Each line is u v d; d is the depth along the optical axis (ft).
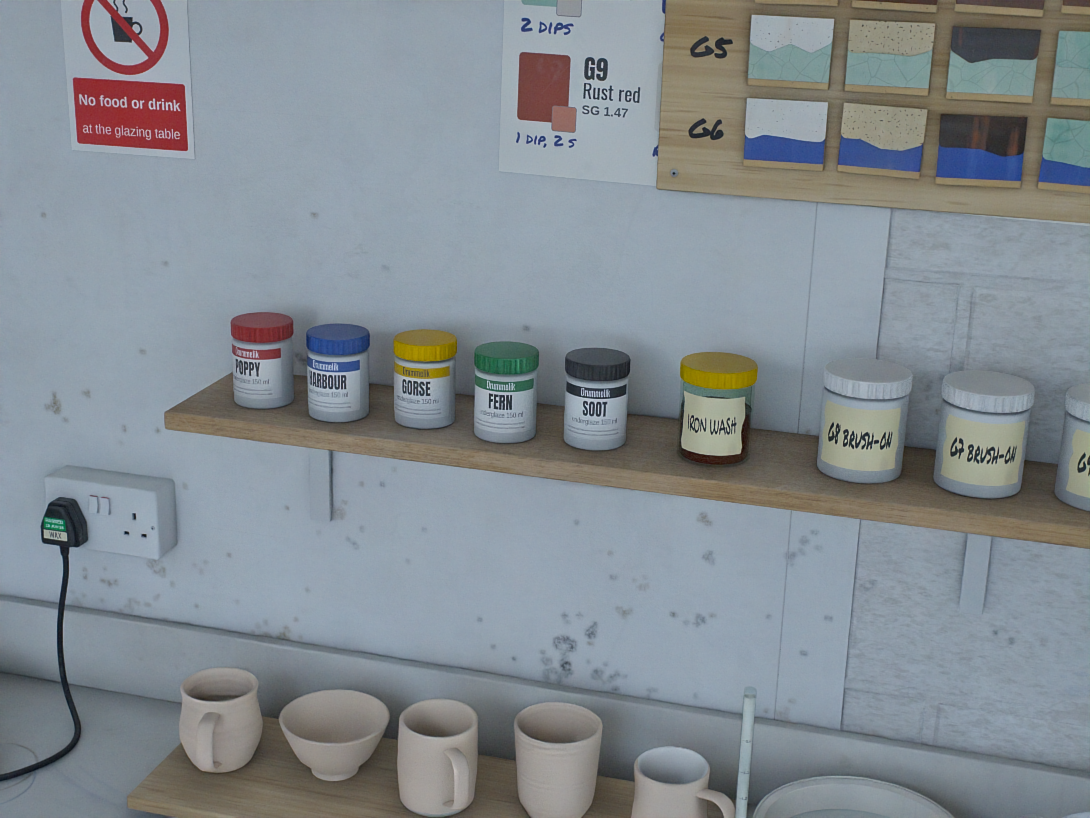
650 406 5.499
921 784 5.561
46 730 6.125
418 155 5.463
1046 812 5.463
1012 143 4.855
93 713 6.257
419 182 5.491
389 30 5.361
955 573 5.377
